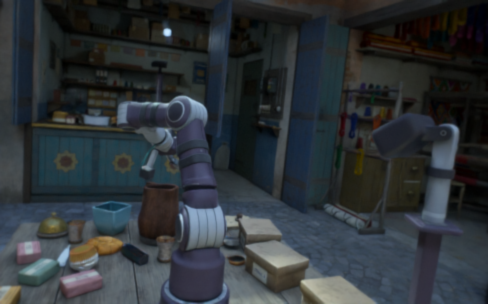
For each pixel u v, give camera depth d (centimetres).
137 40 564.8
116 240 100.5
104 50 568.9
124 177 393.3
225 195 470.5
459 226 427.4
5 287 71.9
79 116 535.9
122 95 588.9
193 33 614.9
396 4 374.2
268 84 495.1
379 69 471.1
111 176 388.4
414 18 378.4
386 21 400.1
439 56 472.4
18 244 91.9
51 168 366.3
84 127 367.8
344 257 302.3
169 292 53.2
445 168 48.0
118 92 586.0
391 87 469.1
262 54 545.8
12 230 294.1
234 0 408.4
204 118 59.7
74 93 541.9
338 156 424.4
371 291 247.1
